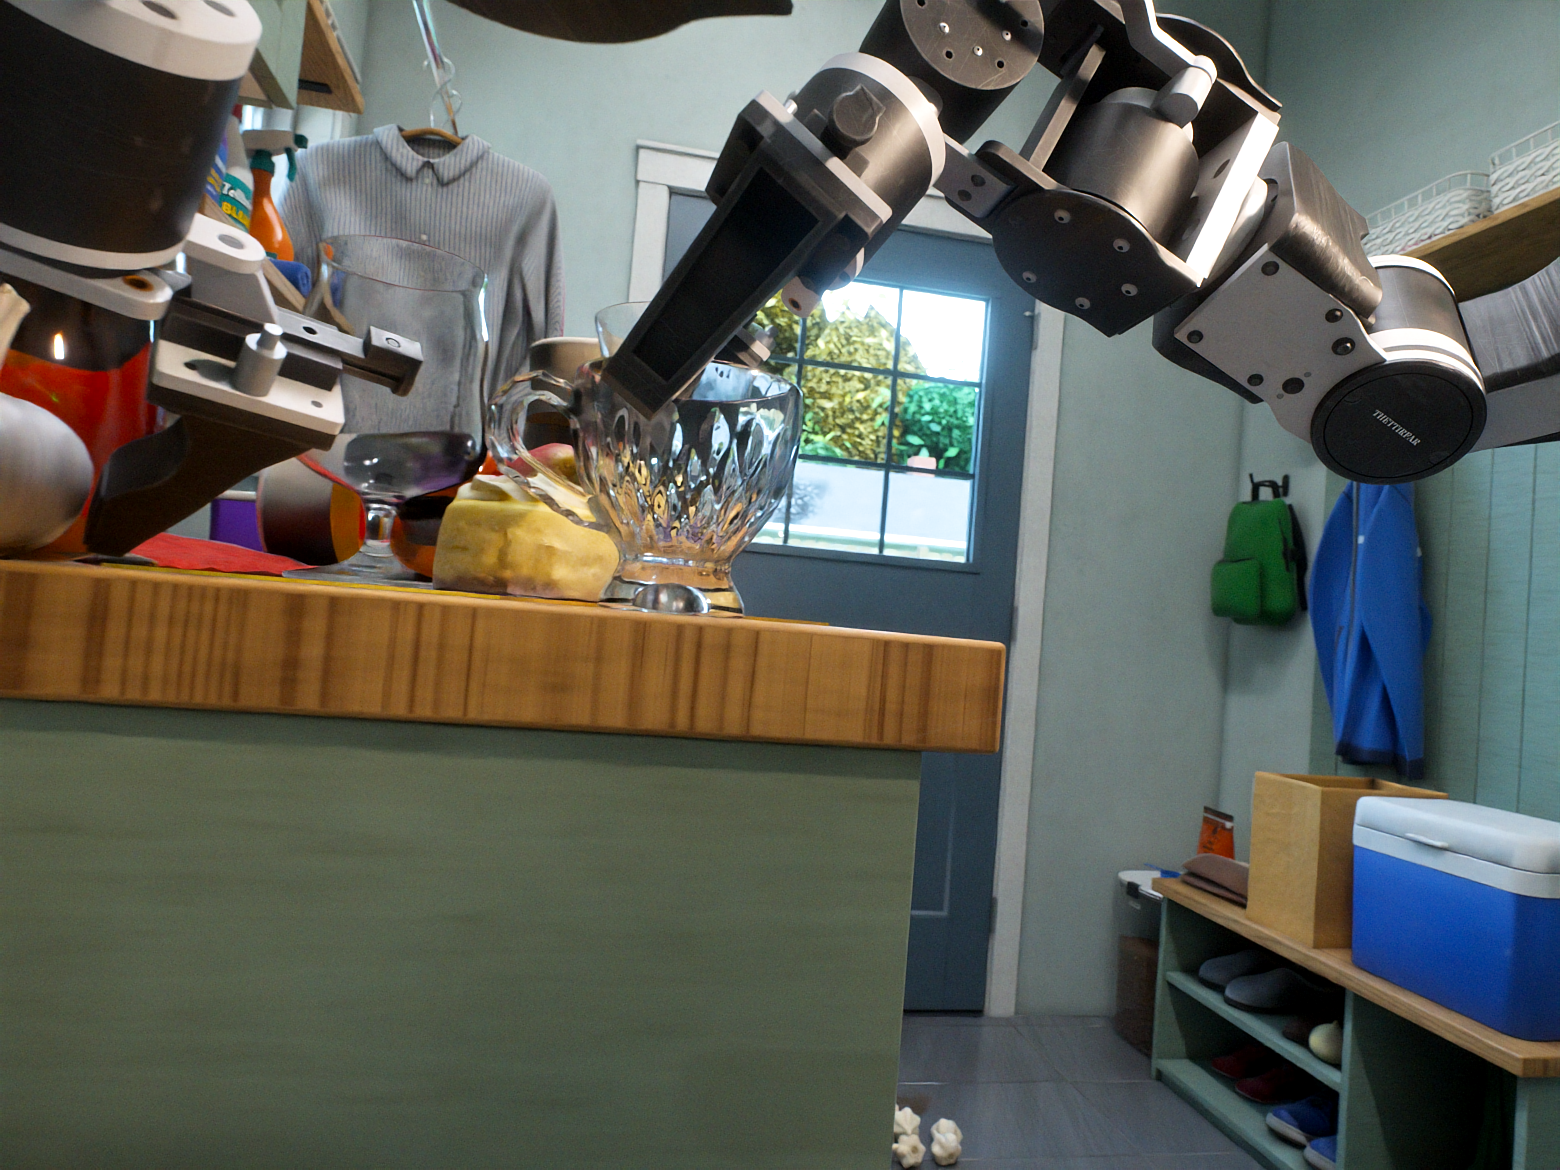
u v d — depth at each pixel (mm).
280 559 613
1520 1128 1417
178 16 189
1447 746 2017
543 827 241
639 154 2449
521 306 1762
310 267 1722
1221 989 2181
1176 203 355
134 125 191
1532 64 1980
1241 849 2627
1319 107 2585
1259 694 2611
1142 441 2718
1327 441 384
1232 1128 2008
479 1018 237
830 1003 254
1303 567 2474
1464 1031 1490
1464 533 2022
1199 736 2730
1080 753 2659
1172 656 2720
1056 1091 2184
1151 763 2699
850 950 255
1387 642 2028
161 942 224
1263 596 2476
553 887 241
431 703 233
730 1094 248
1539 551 1858
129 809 223
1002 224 368
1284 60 2742
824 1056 253
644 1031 244
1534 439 370
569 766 242
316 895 231
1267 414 2679
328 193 1710
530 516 391
